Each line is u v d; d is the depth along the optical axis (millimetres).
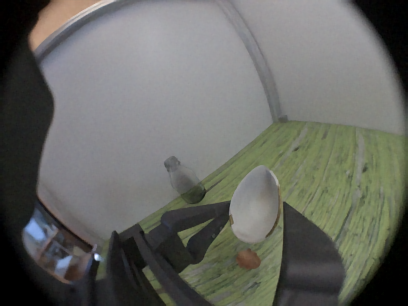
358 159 110
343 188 111
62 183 214
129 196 336
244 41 344
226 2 229
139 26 203
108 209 310
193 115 360
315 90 256
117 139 285
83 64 172
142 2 161
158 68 278
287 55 266
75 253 1074
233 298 81
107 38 176
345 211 82
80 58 159
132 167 322
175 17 232
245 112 438
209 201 320
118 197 320
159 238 54
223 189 335
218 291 101
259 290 78
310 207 144
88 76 194
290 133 375
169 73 296
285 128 423
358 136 135
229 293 92
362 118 122
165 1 188
